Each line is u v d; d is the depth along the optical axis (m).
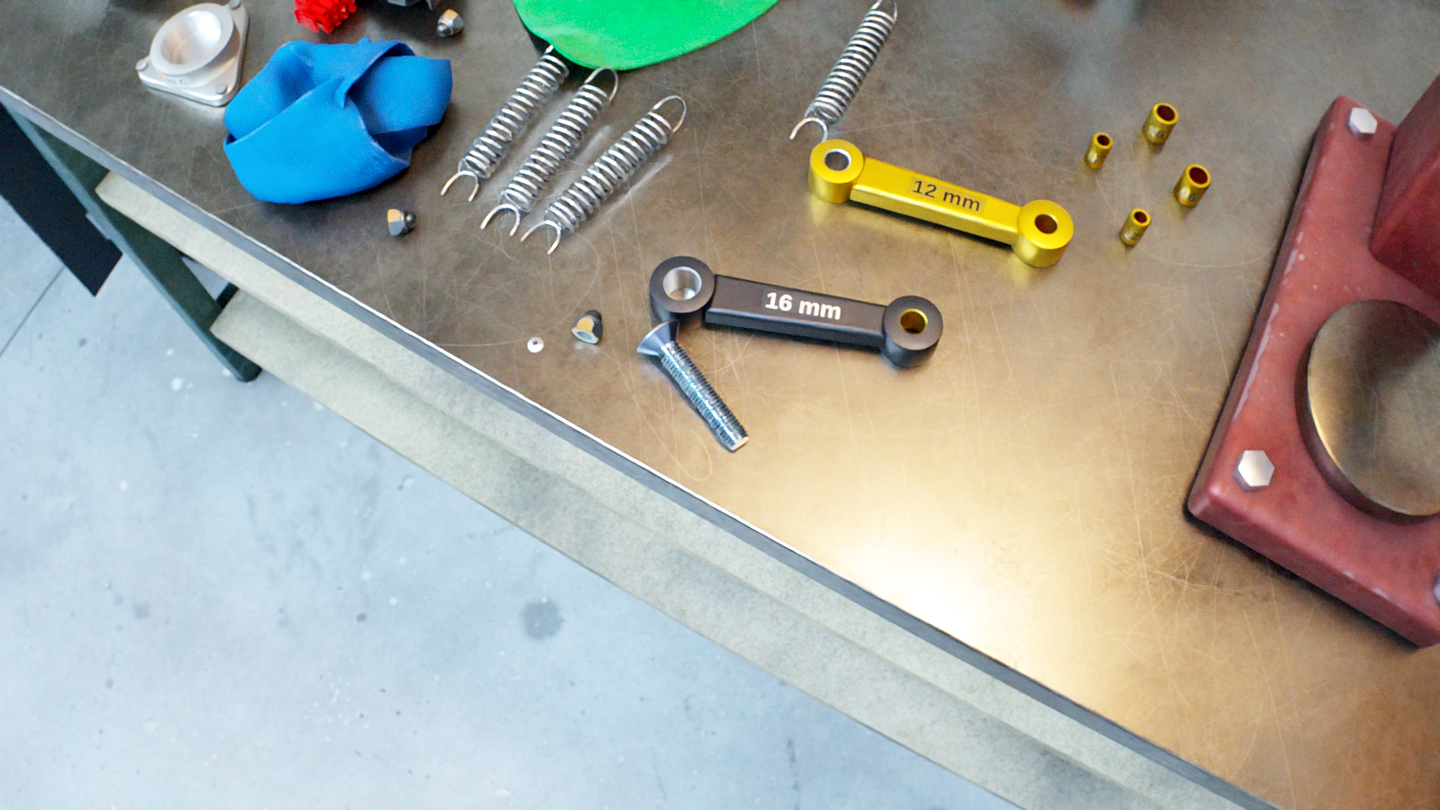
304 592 1.332
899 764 1.264
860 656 1.153
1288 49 0.633
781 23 0.628
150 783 1.235
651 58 0.615
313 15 0.619
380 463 1.395
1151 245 0.576
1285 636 0.498
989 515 0.521
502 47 0.622
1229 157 0.600
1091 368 0.549
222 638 1.308
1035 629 0.501
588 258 0.570
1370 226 0.546
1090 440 0.535
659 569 1.186
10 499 1.369
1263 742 0.479
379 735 1.270
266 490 1.380
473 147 0.576
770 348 0.552
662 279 0.543
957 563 0.513
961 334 0.556
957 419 0.539
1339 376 0.494
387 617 1.323
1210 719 0.484
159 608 1.319
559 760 1.264
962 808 1.244
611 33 0.622
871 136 0.599
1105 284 0.567
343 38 0.627
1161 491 0.526
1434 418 0.487
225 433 1.409
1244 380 0.518
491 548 1.357
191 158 0.596
